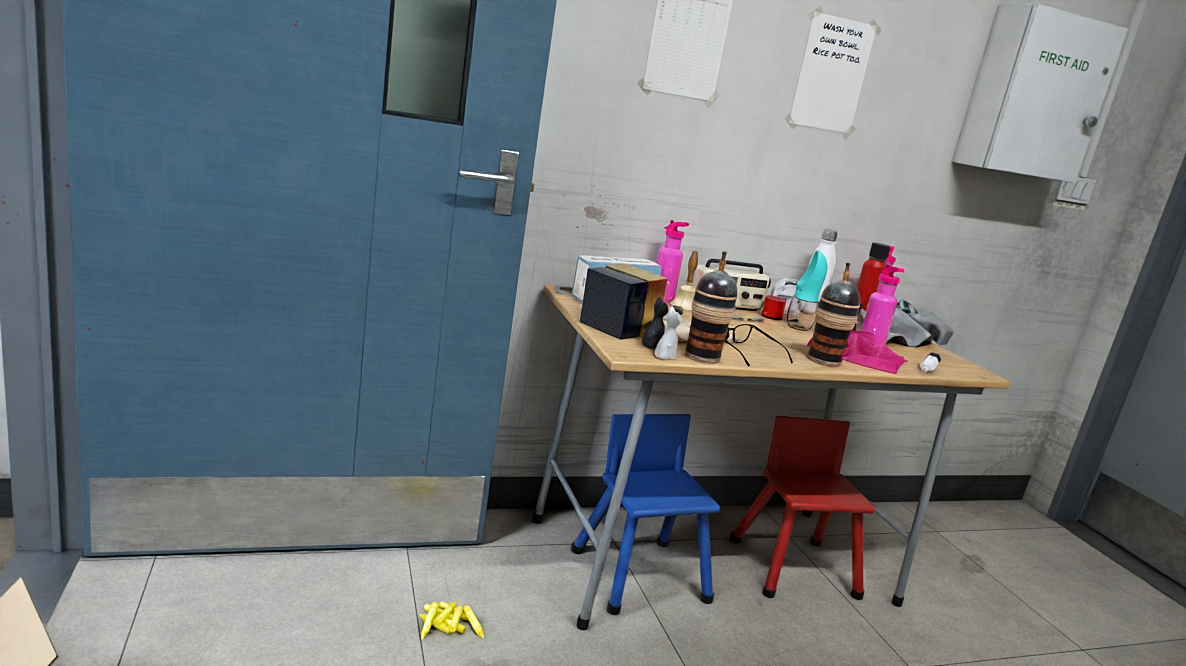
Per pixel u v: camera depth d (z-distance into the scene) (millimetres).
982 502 3033
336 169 1746
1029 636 2223
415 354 1947
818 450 2349
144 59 1567
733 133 2217
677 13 2053
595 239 2198
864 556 2493
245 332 1805
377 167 1772
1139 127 2660
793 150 2292
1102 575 2636
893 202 2459
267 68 1638
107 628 1675
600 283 1815
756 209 2321
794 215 2367
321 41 1652
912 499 2932
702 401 2494
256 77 1638
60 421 1791
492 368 2022
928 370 1963
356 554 2064
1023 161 2372
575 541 2234
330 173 1745
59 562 1844
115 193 1631
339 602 1875
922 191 2479
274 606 1825
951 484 2968
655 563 2258
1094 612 2404
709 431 2542
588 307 1852
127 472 1830
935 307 2654
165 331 1751
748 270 2383
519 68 1792
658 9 2035
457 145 1808
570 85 2033
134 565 1879
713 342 1727
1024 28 2240
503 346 2011
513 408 2298
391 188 1795
